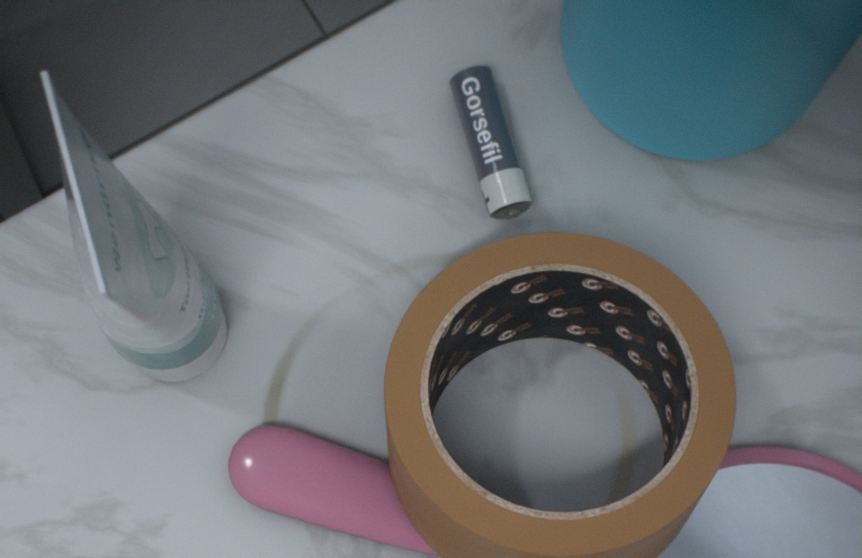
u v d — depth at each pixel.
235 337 0.482
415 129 0.491
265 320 0.483
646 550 0.426
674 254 0.484
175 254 0.399
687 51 0.410
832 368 0.479
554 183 0.488
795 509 0.463
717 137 0.465
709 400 0.418
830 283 0.483
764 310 0.482
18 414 0.480
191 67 1.400
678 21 0.397
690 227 0.486
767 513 0.463
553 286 0.442
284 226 0.487
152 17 1.407
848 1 0.376
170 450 0.478
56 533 0.475
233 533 0.474
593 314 0.455
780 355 0.480
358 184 0.488
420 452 0.415
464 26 0.495
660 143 0.477
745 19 0.382
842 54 0.430
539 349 0.481
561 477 0.475
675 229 0.486
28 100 1.397
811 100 0.470
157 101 1.396
